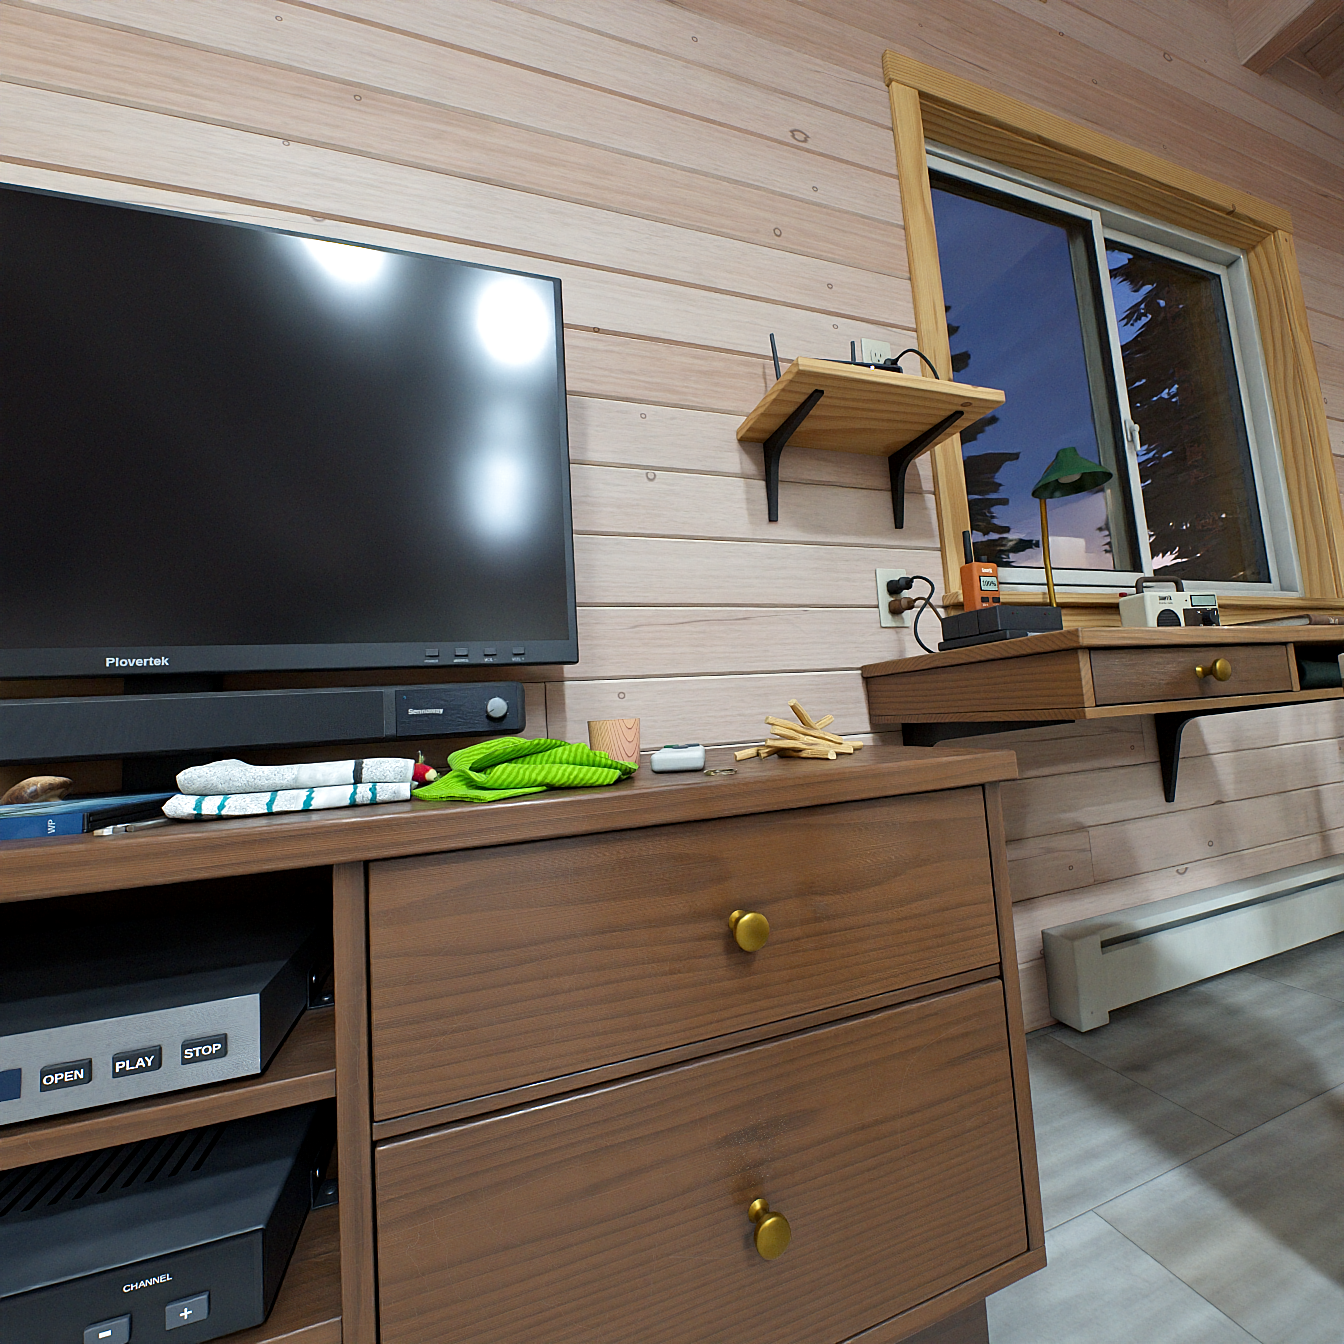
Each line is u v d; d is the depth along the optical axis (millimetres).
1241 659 776
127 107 776
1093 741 1236
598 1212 409
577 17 1017
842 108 1197
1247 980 1239
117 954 451
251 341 681
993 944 544
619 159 1014
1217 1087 914
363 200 865
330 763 439
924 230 1213
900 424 1003
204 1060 352
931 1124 503
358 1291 360
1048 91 1429
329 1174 481
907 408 950
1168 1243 659
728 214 1076
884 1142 486
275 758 755
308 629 669
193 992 373
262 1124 455
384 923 385
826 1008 487
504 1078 399
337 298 717
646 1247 416
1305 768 1474
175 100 796
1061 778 1195
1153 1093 912
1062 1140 829
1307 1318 566
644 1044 431
